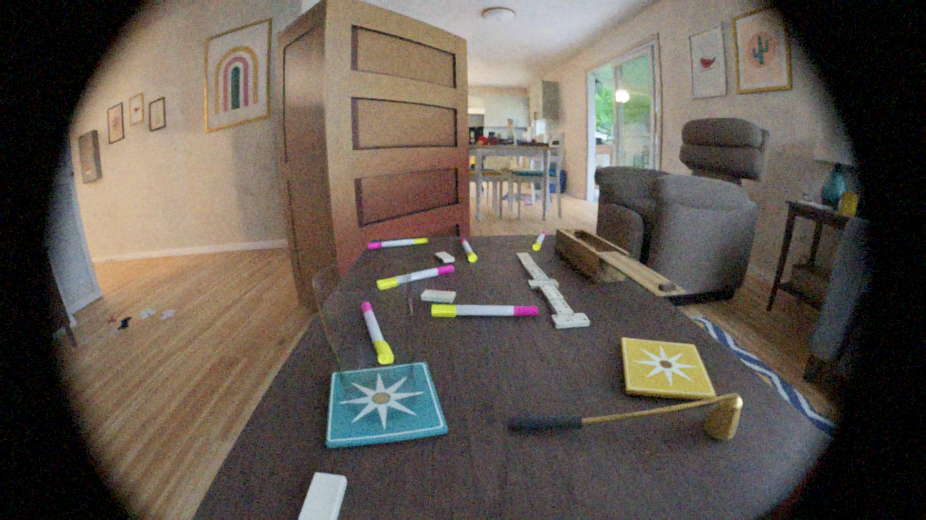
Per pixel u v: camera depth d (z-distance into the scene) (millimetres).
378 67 1119
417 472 208
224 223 2426
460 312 435
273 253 2377
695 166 1611
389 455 223
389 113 1228
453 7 2875
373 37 1054
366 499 182
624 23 2807
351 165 1125
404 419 252
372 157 1195
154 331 1154
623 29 2866
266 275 1899
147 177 2194
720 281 1326
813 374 670
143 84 1867
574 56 4382
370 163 1194
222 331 1217
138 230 2361
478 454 224
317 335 392
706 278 1311
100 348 942
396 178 1343
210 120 2094
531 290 517
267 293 1627
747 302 1338
